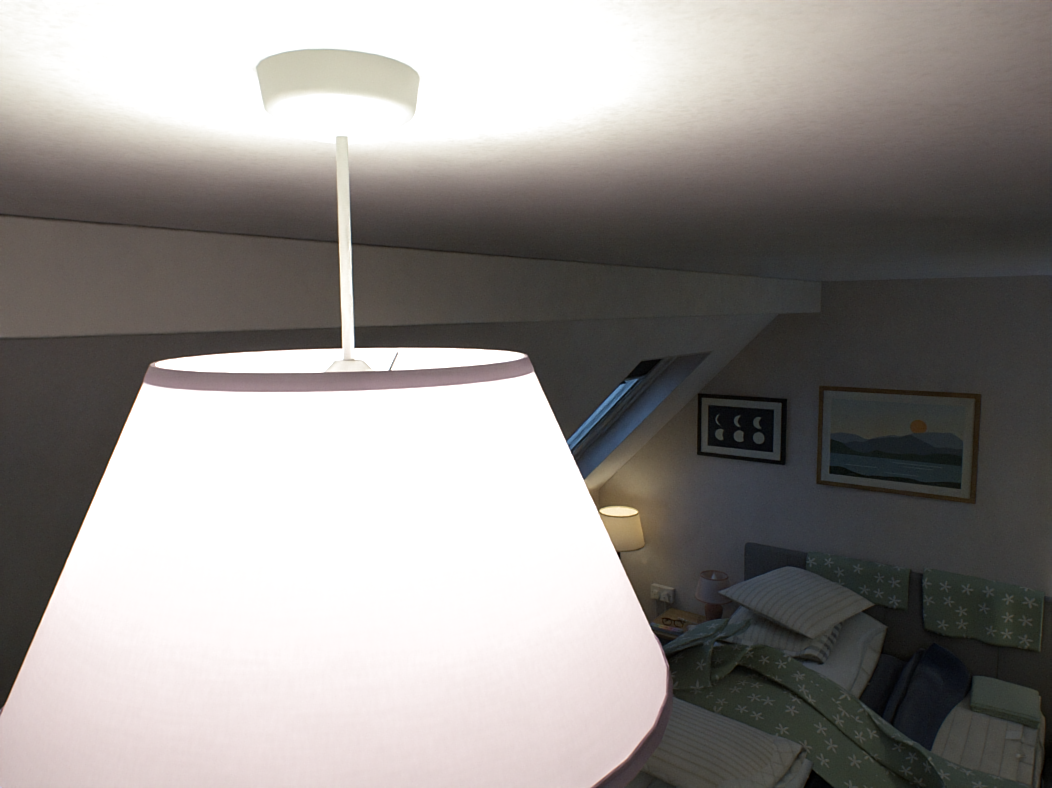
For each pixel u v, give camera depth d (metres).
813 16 0.329
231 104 0.459
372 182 0.744
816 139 0.571
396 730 0.284
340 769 0.276
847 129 0.540
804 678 2.894
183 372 0.338
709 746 2.435
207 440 0.319
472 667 0.302
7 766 0.317
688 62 0.389
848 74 0.411
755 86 0.432
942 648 3.452
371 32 0.342
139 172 0.679
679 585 4.522
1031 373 3.371
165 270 1.120
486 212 0.984
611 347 2.836
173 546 0.307
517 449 0.355
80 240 1.023
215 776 0.274
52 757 0.299
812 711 2.765
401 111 0.396
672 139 0.567
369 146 0.581
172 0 0.305
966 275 3.277
